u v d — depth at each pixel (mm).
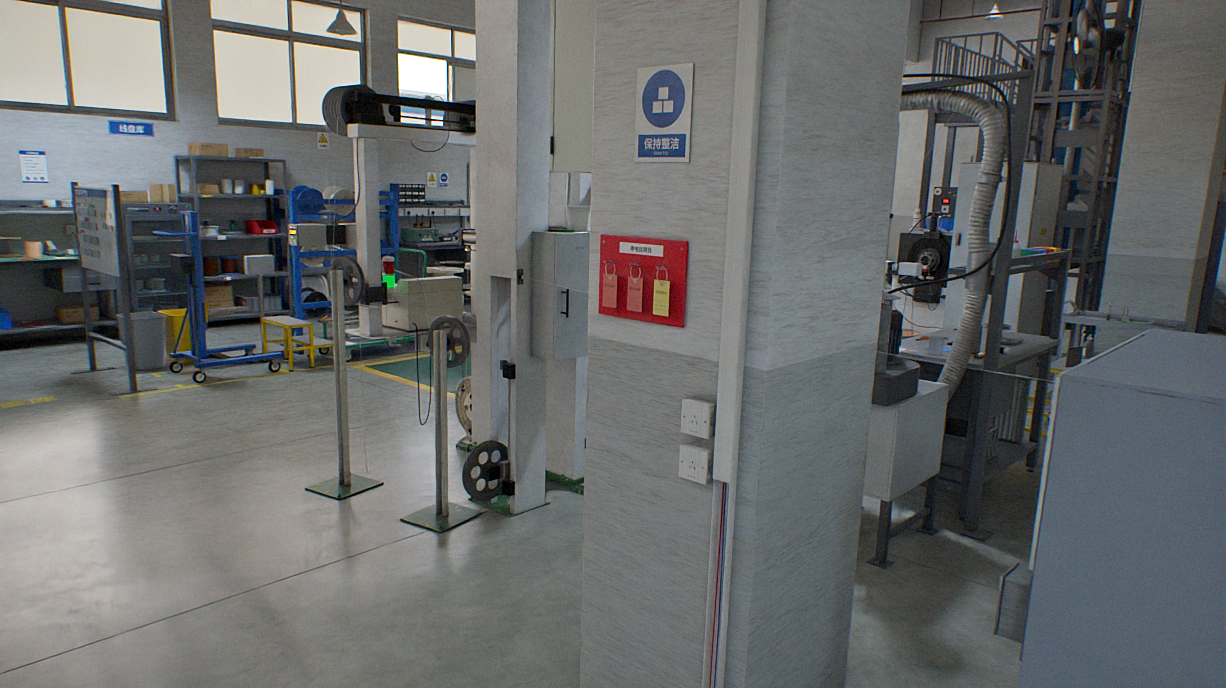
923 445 3843
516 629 3092
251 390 6417
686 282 2116
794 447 2149
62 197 8106
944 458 4520
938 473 4048
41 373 6760
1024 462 5213
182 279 8815
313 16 9788
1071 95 7087
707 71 1991
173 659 2839
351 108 4224
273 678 2748
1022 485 4796
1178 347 2056
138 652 2874
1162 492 1611
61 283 7720
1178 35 6215
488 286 4054
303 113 9868
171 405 5939
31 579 3363
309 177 9912
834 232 2124
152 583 3359
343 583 3405
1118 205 6619
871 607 3333
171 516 4020
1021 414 4898
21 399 5982
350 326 9309
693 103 2030
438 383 3986
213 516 4034
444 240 10772
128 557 3580
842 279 2197
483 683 2753
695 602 2236
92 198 6315
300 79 9777
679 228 2109
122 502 4173
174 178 8820
